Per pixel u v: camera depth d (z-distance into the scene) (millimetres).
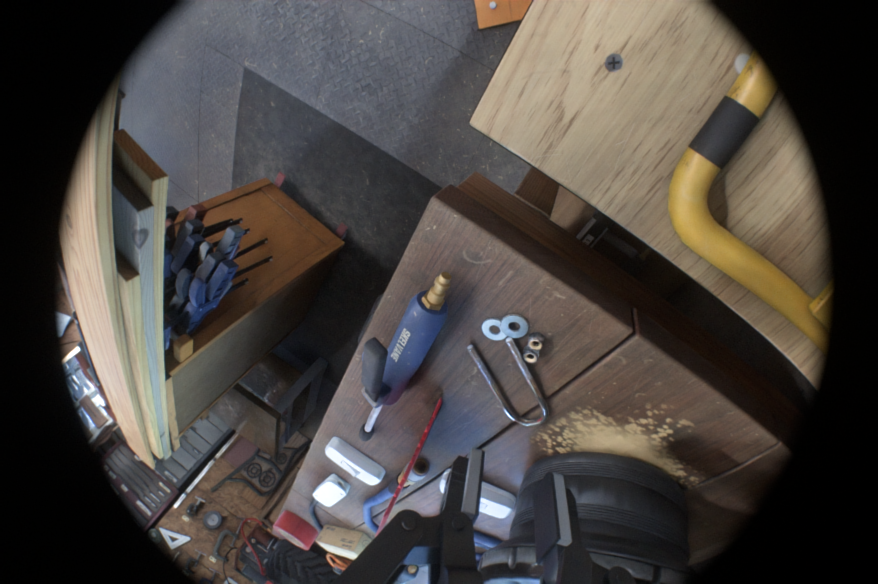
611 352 237
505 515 379
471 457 155
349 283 1574
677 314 290
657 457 269
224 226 992
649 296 286
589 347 239
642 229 186
